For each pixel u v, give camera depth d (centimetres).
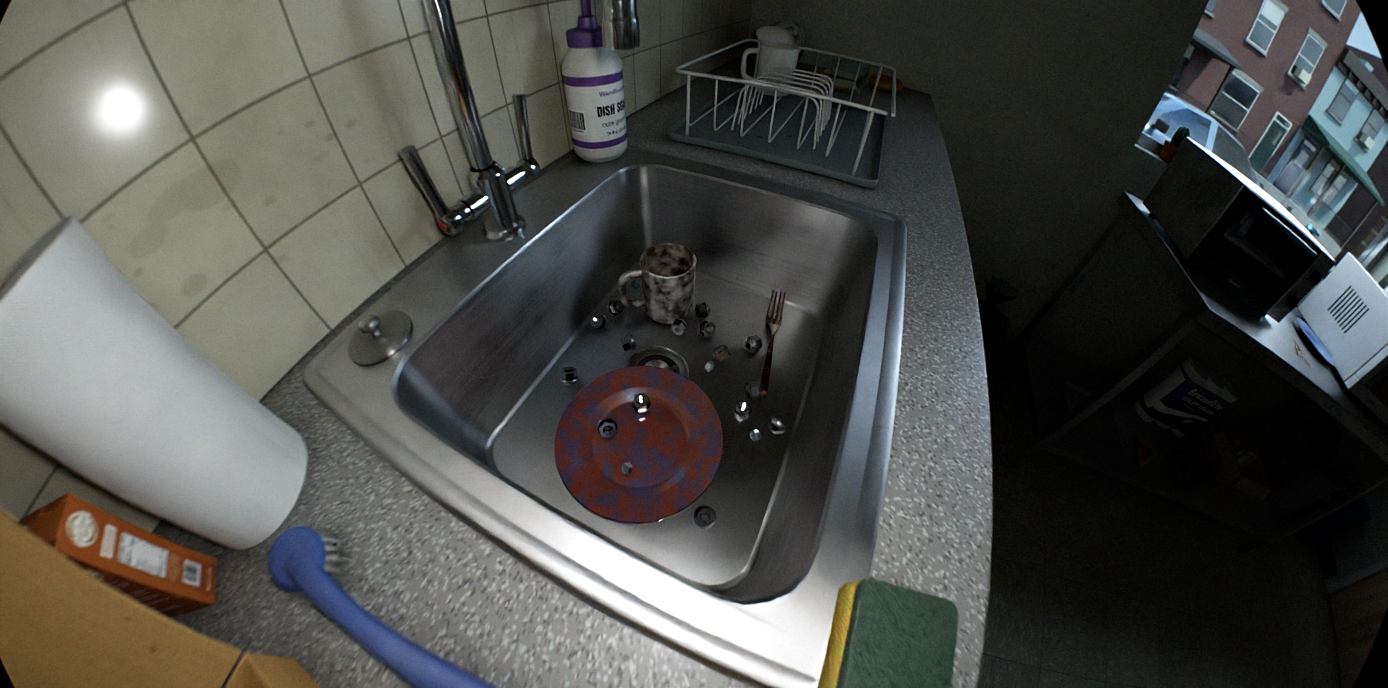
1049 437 99.0
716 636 19.1
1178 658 63.8
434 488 23.6
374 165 31.4
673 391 48.0
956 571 21.1
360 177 30.5
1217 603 70.3
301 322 29.5
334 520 21.7
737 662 18.1
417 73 31.3
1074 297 116.2
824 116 60.0
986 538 22.3
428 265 38.9
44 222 7.8
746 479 42.4
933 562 21.6
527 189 49.3
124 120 11.1
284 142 22.8
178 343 14.7
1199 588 76.4
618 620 19.6
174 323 18.5
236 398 18.7
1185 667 60.9
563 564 21.3
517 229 42.2
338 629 17.3
